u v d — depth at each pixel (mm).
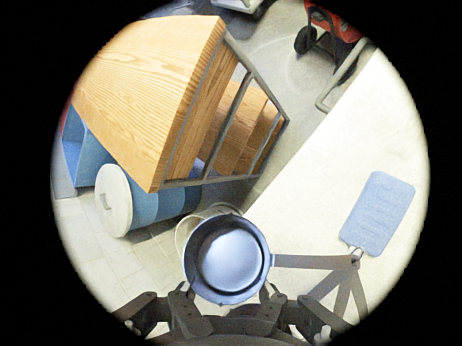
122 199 946
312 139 371
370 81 307
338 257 145
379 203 286
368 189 295
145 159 458
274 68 1247
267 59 1267
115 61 545
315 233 374
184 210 1472
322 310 94
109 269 958
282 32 1196
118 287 907
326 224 363
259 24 1276
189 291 125
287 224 403
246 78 574
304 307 102
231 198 1472
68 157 1279
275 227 416
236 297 150
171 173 551
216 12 1464
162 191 1194
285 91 1220
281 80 1229
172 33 400
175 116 403
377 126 308
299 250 391
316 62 1106
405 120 281
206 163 669
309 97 1147
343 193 345
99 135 599
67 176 1217
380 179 284
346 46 1002
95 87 630
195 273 165
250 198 1389
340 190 347
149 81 443
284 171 403
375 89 304
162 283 1112
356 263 143
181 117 419
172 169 545
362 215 300
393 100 289
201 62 374
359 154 327
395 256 296
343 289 141
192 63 369
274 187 413
